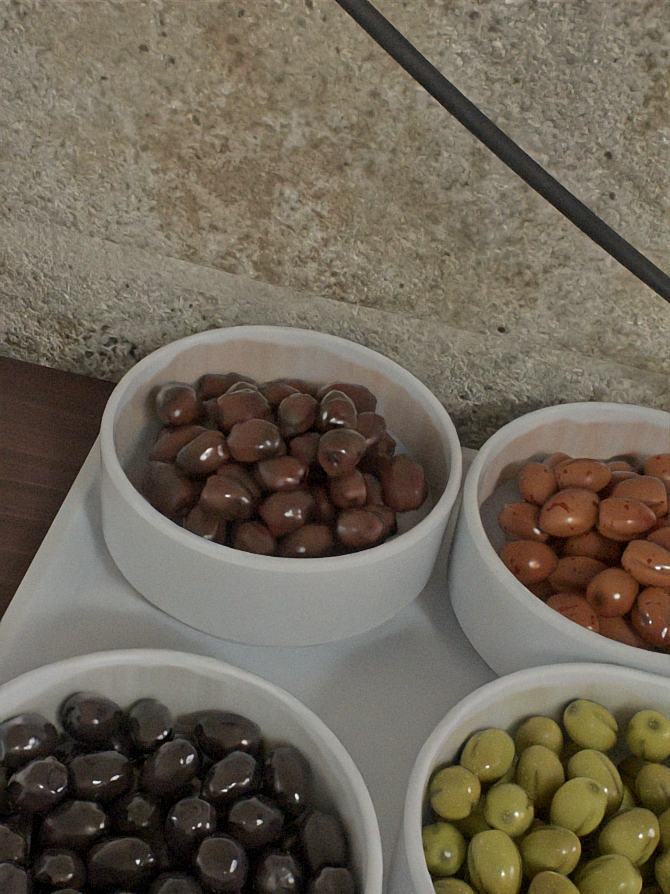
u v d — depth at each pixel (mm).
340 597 479
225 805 410
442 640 531
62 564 518
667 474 535
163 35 521
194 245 579
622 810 419
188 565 473
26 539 547
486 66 504
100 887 388
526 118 514
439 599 547
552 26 490
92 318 615
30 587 503
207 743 426
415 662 521
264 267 579
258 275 582
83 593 524
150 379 538
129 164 559
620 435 560
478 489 524
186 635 516
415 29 500
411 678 515
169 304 602
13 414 600
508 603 475
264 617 480
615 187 523
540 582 513
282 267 577
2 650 480
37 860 386
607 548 508
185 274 592
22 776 399
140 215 574
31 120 556
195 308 601
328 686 507
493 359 586
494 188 534
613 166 518
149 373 536
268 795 417
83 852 399
